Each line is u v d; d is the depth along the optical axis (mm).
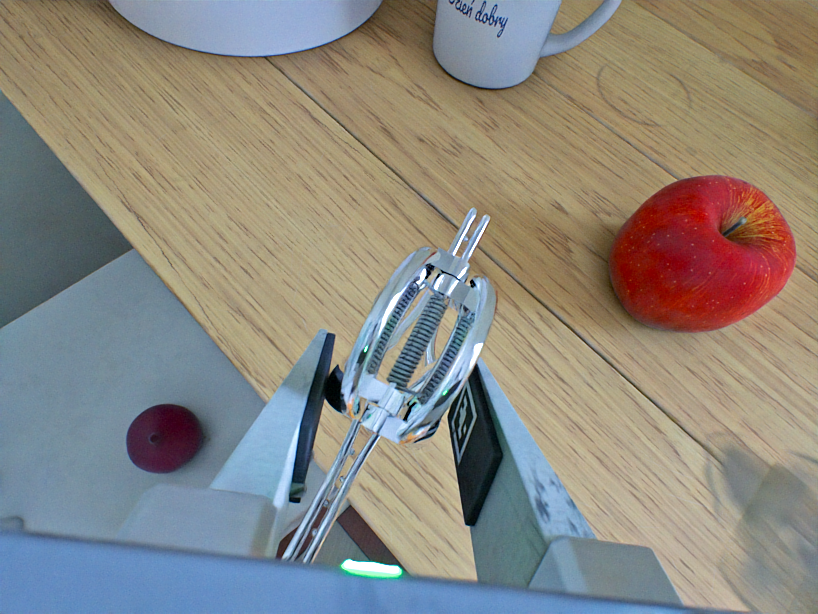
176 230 241
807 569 202
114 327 511
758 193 208
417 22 336
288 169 266
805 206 298
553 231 267
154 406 441
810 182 308
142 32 302
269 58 305
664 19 372
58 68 281
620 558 52
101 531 428
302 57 307
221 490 53
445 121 296
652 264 210
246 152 268
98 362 493
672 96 331
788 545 205
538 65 330
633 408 226
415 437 71
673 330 229
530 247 261
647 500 208
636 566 51
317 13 290
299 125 282
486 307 71
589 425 220
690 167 302
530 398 223
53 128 261
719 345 246
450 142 289
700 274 196
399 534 191
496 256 256
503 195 275
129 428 428
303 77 300
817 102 346
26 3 302
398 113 295
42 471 444
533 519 61
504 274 251
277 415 68
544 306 248
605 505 205
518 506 66
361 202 262
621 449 217
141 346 506
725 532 205
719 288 196
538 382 226
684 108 326
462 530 194
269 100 288
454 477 203
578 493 206
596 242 267
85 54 288
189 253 236
